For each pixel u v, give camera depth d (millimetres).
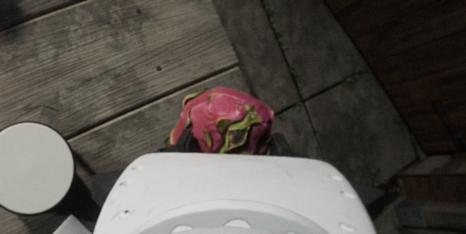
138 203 119
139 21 448
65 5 424
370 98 1571
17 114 409
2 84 403
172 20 461
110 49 438
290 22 1439
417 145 1669
